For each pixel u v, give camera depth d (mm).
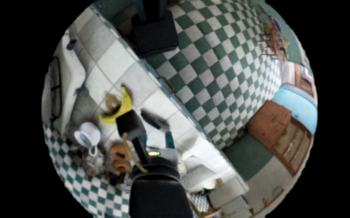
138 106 261
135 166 89
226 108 1444
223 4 668
